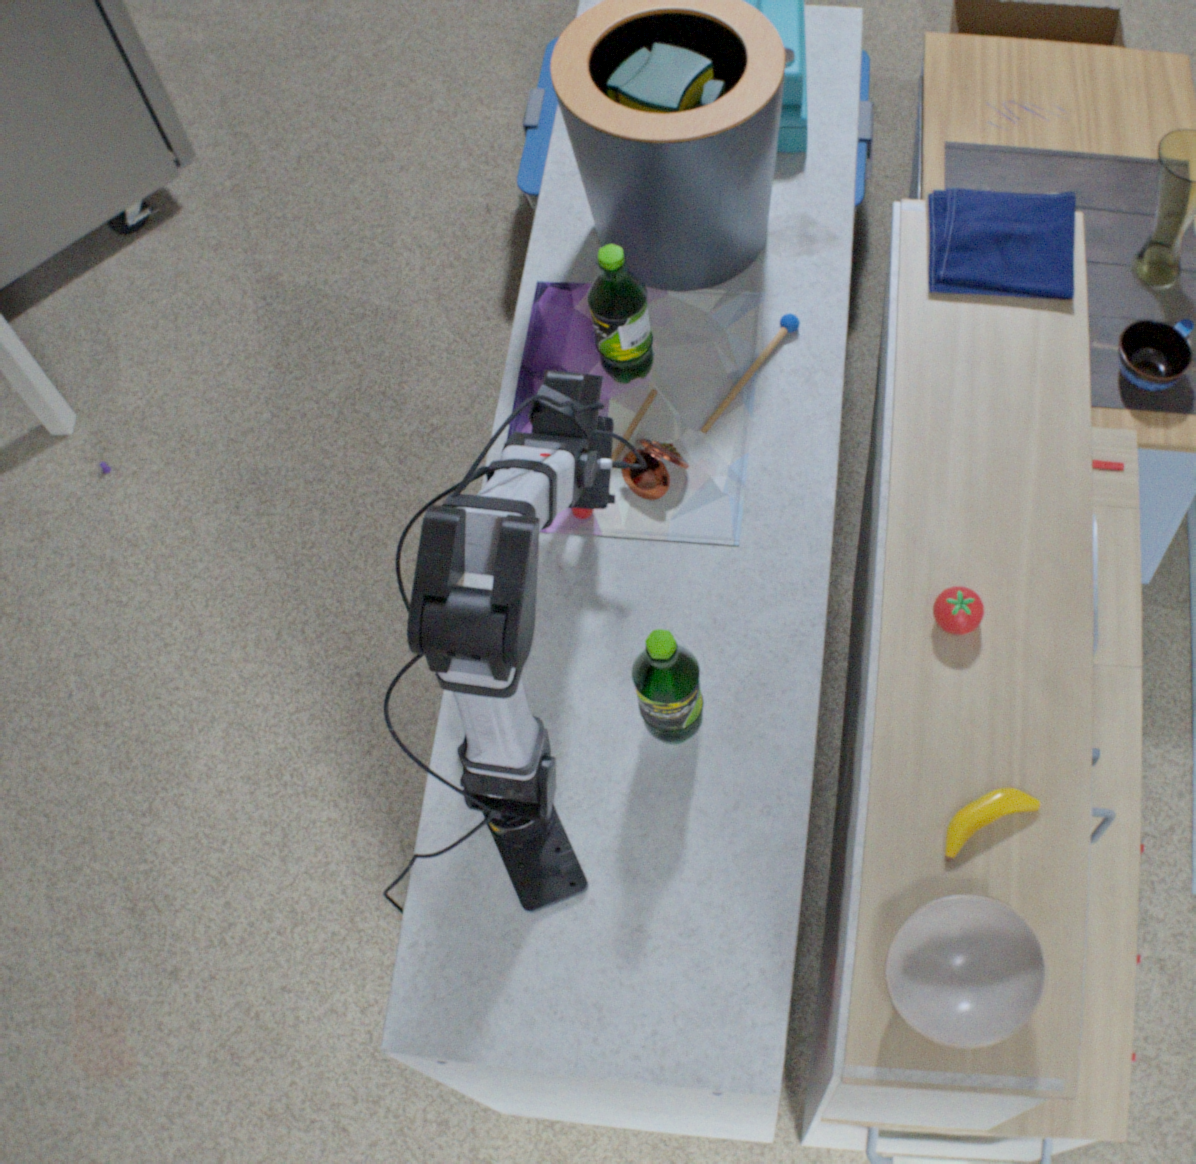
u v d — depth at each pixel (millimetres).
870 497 1796
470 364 2750
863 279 2752
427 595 1255
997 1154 1974
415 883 1560
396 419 2715
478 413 2704
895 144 2884
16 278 2808
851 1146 2040
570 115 1601
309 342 2808
